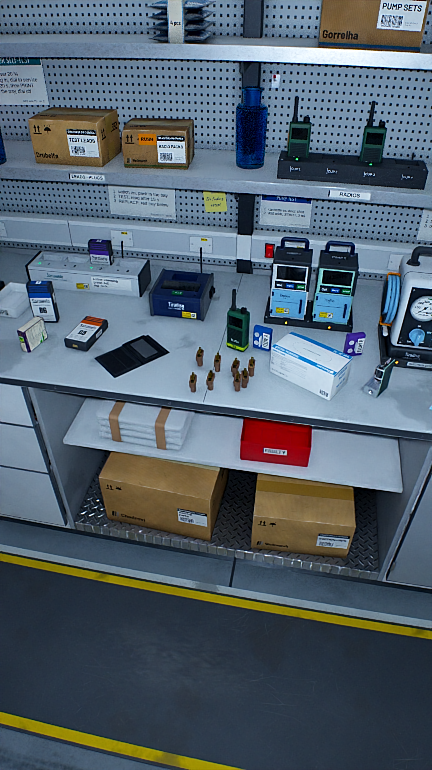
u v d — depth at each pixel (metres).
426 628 1.776
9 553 2.002
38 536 2.068
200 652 1.721
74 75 1.588
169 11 1.233
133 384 1.400
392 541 1.659
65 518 1.925
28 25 1.518
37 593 1.877
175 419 1.671
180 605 1.847
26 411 1.559
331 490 1.812
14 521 2.110
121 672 1.670
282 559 1.839
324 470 1.662
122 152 1.635
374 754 1.486
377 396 1.358
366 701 1.600
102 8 1.456
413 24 1.155
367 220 1.708
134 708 1.587
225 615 1.819
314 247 1.750
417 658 1.698
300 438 1.764
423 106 1.464
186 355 1.498
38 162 1.557
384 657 1.703
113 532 1.938
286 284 1.537
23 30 1.529
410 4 1.133
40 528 2.097
